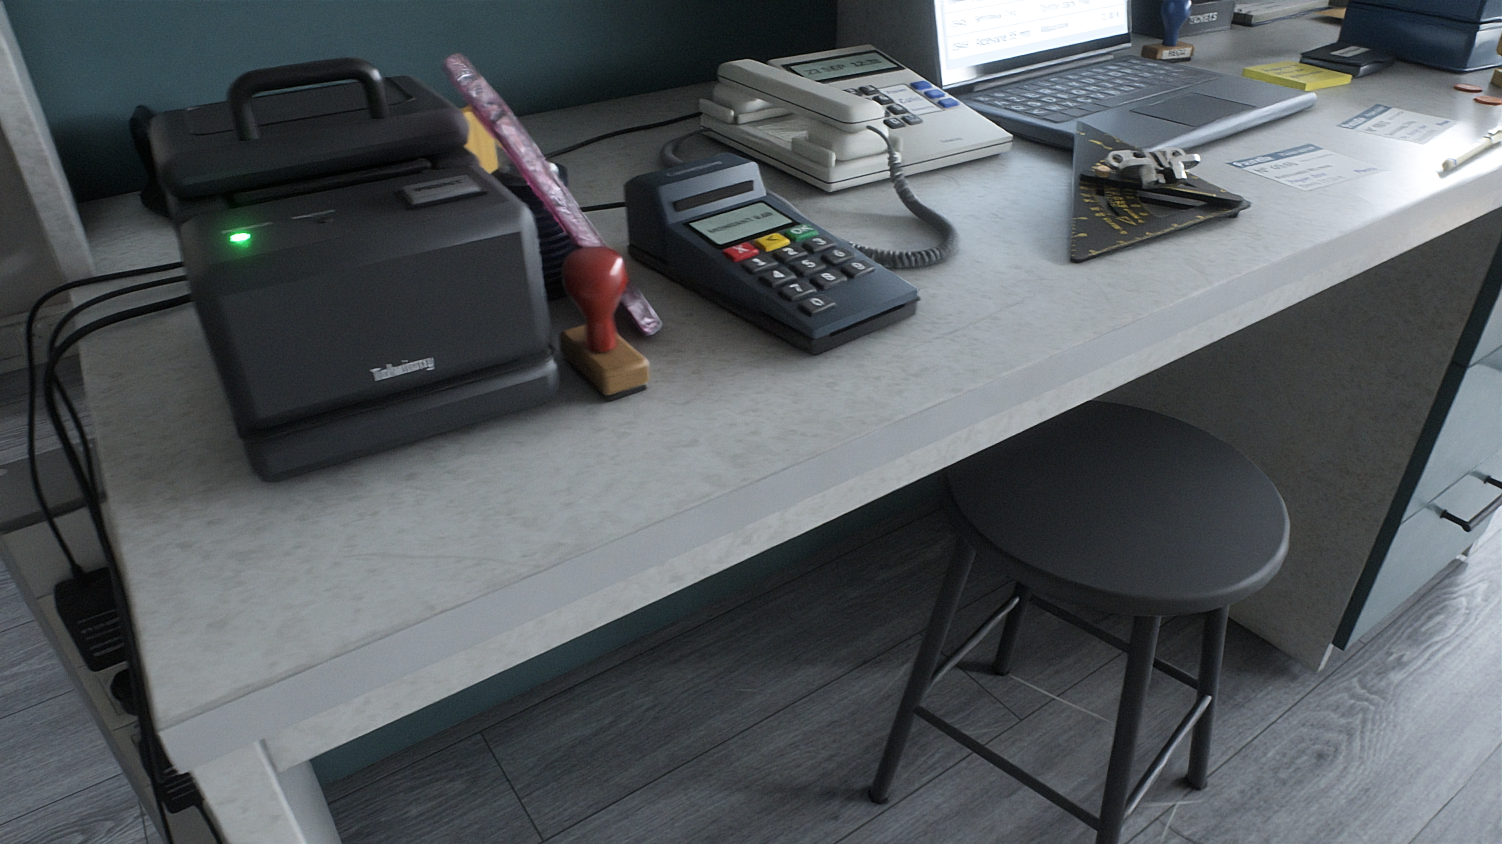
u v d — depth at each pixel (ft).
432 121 1.535
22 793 3.805
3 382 6.629
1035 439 3.176
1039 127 2.686
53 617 2.238
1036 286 1.933
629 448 1.475
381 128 1.501
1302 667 4.268
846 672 4.306
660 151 2.633
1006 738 3.986
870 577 4.826
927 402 1.572
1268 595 4.268
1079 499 2.900
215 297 1.218
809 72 2.776
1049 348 1.717
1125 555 2.688
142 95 2.446
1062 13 3.159
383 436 1.425
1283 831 3.589
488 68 2.922
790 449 1.466
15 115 1.836
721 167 2.007
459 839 3.632
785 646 4.444
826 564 4.913
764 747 3.972
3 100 1.815
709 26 3.279
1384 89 3.209
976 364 1.673
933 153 2.490
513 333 1.456
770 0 3.367
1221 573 2.619
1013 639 4.090
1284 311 3.790
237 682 1.091
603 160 2.650
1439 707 4.056
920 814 3.694
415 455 1.469
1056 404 1.967
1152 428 3.221
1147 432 3.200
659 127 2.907
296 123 1.505
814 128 2.394
